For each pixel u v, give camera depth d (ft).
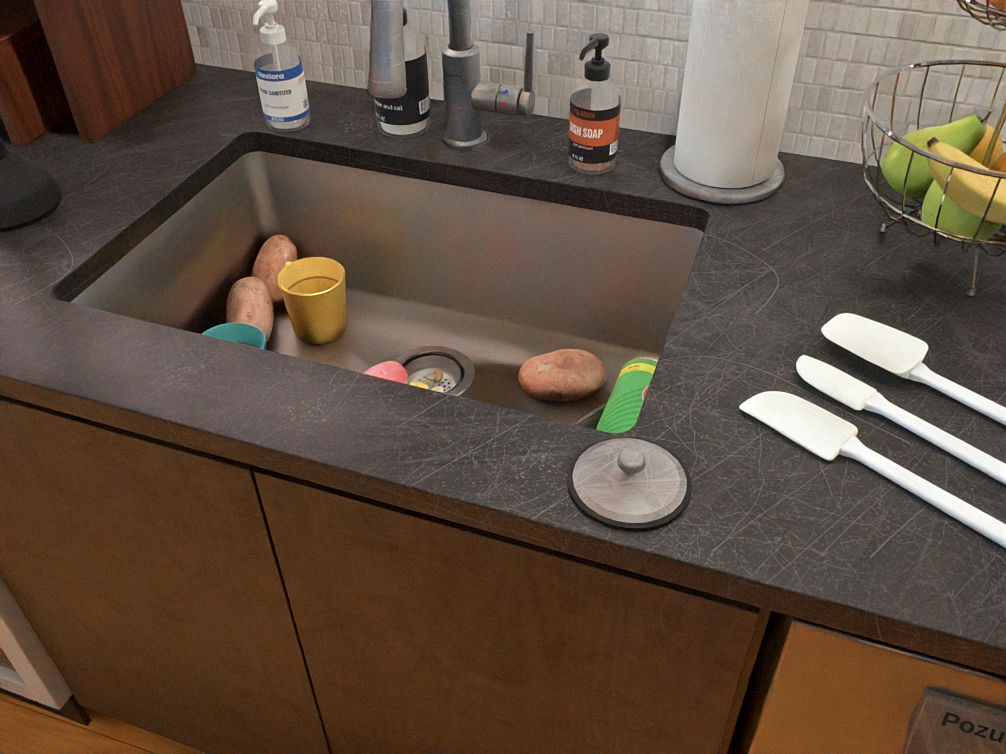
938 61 3.193
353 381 2.781
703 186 3.545
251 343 3.779
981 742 2.333
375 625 3.135
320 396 2.732
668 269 3.732
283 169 4.105
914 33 3.371
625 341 4.024
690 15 3.605
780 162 3.680
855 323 2.881
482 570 2.707
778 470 2.490
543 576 2.621
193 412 2.687
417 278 4.217
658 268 3.745
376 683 3.408
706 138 3.429
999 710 2.308
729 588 2.271
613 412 3.406
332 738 3.871
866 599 2.179
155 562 3.406
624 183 3.641
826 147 3.749
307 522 2.871
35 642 4.392
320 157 3.981
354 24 4.135
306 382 2.780
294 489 2.779
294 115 3.954
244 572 3.218
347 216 4.140
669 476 2.440
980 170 2.628
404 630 3.088
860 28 3.423
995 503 2.395
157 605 3.636
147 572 3.481
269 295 4.078
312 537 2.917
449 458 2.538
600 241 3.763
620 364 3.976
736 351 2.864
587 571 2.535
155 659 3.992
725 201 3.499
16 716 5.041
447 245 4.044
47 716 5.039
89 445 3.034
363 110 4.153
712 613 2.463
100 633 4.020
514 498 2.427
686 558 2.275
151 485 3.059
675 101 3.846
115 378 2.804
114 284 3.460
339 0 4.086
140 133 4.010
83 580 3.729
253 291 4.020
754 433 2.596
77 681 4.508
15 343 2.936
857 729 2.566
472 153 3.840
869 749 2.606
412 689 3.339
